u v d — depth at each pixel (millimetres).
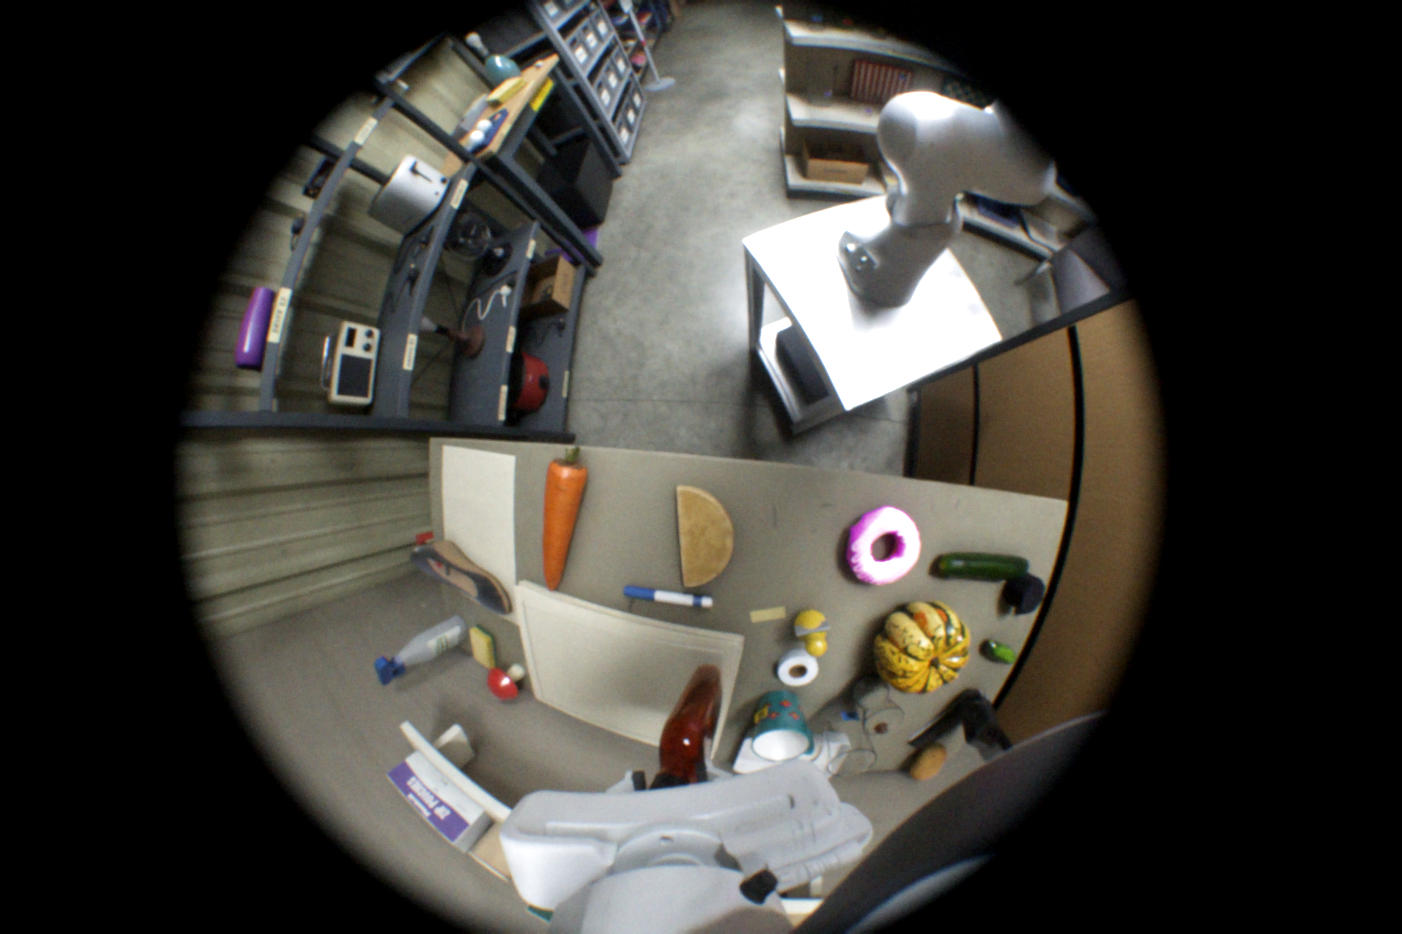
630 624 387
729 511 363
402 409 551
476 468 496
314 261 326
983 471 500
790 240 451
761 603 359
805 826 65
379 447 752
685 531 351
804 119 495
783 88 484
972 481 544
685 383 1225
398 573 842
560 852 56
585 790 314
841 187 789
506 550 487
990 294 720
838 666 331
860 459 1038
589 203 1086
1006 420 411
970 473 555
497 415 903
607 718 425
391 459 811
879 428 1002
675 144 1091
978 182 101
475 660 583
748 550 360
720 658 350
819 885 101
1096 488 161
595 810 97
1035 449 320
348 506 641
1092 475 171
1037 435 313
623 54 628
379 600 667
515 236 847
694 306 1181
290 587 395
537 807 93
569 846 59
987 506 253
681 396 1235
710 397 1199
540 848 56
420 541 755
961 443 601
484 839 142
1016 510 234
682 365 1222
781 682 357
